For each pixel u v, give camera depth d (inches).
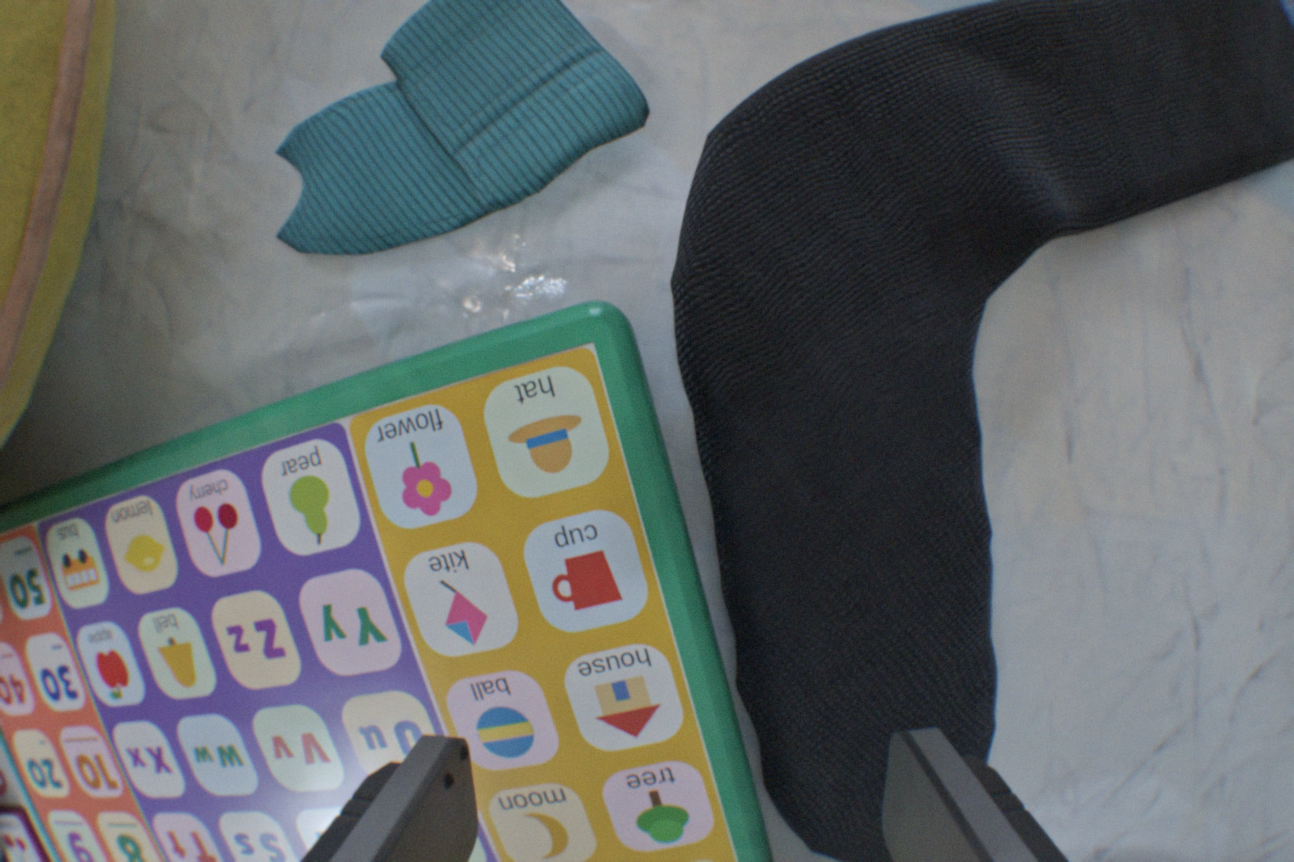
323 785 5.56
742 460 5.64
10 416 4.69
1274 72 5.03
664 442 5.72
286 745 5.56
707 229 5.56
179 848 5.78
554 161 5.58
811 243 5.51
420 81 5.73
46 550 5.67
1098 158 5.26
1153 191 5.23
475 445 5.25
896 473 5.58
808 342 5.54
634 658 5.27
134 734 5.72
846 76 5.44
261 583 5.47
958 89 5.19
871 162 5.43
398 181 5.87
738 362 5.60
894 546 5.64
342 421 5.32
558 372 5.18
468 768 3.77
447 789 3.37
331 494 5.36
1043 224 4.90
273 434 5.33
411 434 5.28
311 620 5.45
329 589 5.42
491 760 5.41
